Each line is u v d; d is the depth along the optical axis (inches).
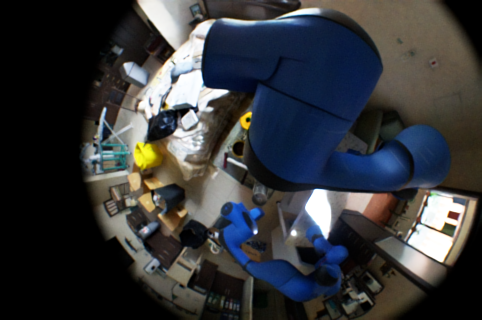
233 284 34.33
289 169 3.25
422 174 2.67
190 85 27.96
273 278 6.13
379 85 38.09
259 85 2.62
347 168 4.63
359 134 54.53
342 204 29.89
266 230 54.59
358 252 33.13
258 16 28.97
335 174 4.38
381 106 47.60
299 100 2.14
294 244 26.22
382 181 4.10
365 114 57.89
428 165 2.44
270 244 54.15
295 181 3.75
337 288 5.46
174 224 33.61
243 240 10.92
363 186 4.29
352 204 66.98
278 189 3.92
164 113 24.80
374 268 22.34
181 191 42.02
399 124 37.70
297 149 2.75
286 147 2.77
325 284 5.48
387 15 9.93
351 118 2.39
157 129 23.11
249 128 3.79
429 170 2.38
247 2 21.42
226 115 45.48
